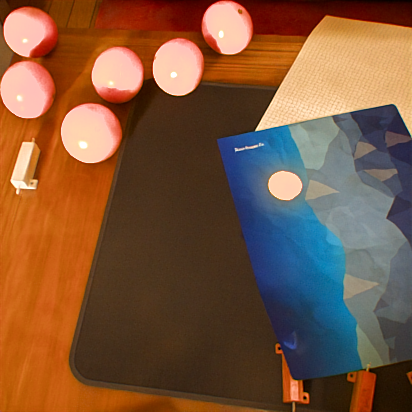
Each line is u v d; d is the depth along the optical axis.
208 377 0.439
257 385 0.434
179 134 0.563
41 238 0.513
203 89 0.593
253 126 0.565
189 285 0.479
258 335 0.455
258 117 0.571
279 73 0.606
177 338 0.456
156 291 0.478
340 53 0.613
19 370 0.452
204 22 0.584
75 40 0.644
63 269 0.496
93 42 0.642
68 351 0.458
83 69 0.620
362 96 0.578
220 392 0.433
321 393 0.429
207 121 0.571
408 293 0.467
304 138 0.552
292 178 0.529
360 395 0.413
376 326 0.454
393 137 0.549
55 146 0.567
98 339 0.458
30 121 0.585
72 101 0.597
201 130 0.565
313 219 0.506
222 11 0.572
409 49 0.614
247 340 0.453
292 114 0.570
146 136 0.564
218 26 0.572
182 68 0.538
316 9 1.073
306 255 0.488
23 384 0.446
